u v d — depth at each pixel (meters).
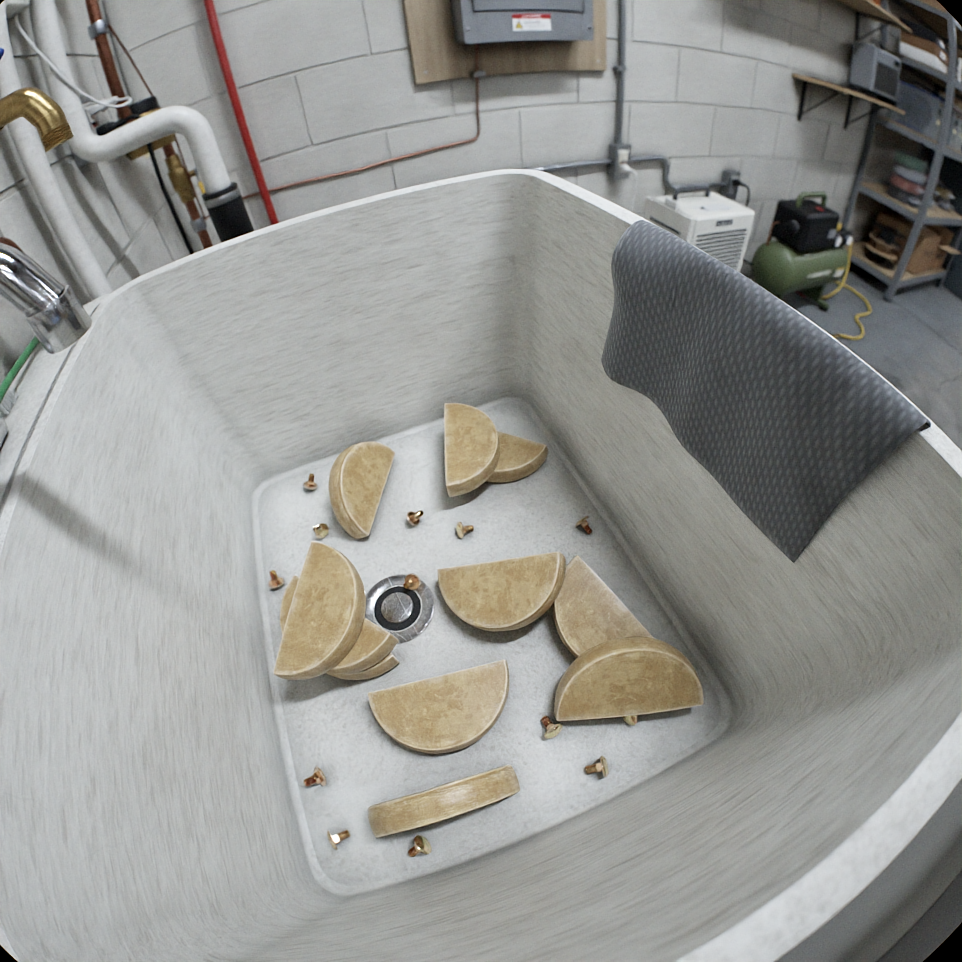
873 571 0.209
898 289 1.855
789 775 0.161
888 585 0.199
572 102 1.112
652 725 0.375
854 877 0.070
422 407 0.632
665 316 0.315
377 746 0.388
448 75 0.951
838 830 0.087
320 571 0.417
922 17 0.756
